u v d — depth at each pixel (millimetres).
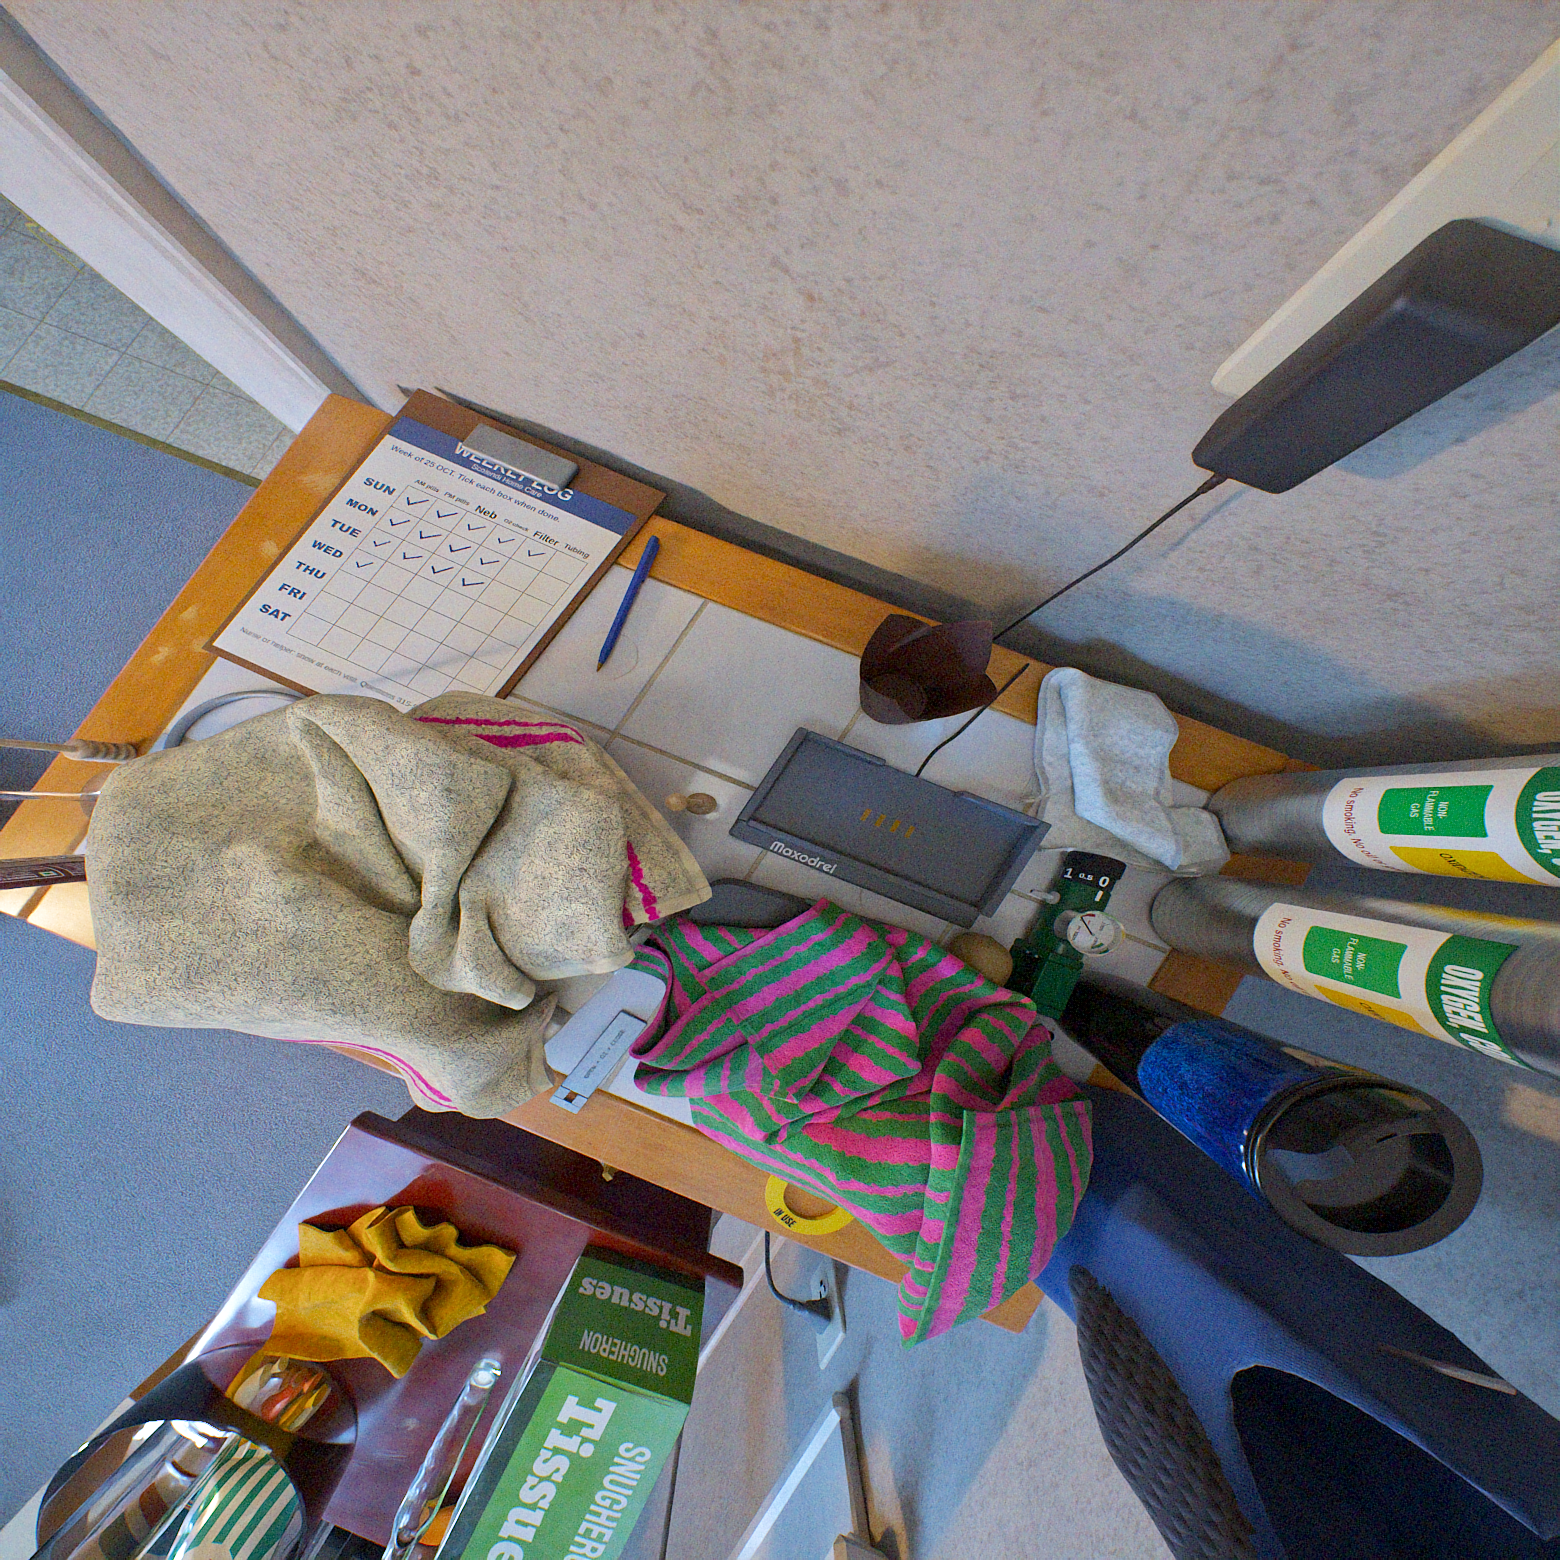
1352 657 276
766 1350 693
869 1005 284
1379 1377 152
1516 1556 153
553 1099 330
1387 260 131
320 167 227
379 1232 375
